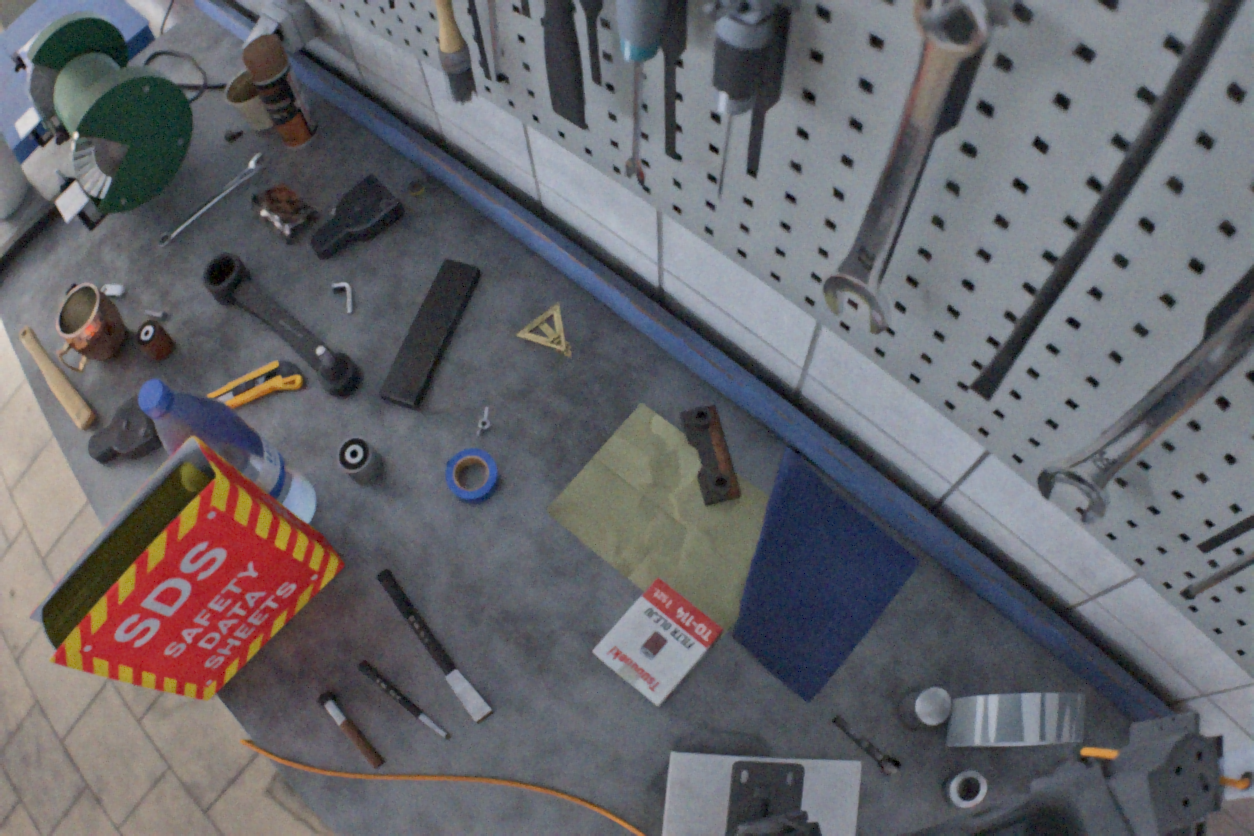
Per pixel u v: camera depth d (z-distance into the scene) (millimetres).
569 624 863
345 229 1043
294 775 785
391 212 1057
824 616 862
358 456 893
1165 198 365
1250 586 514
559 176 924
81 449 943
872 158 523
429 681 836
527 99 789
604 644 774
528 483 927
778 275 752
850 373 803
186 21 1323
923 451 810
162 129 1011
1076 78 356
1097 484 531
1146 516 569
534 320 1008
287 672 834
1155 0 284
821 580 878
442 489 925
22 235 1079
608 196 880
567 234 1036
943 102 408
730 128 547
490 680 838
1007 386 598
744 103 512
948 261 546
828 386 855
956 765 791
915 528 861
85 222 993
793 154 580
